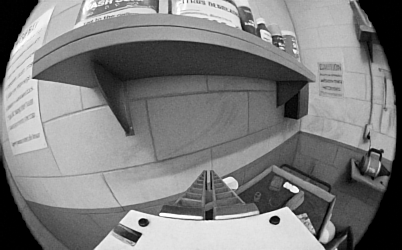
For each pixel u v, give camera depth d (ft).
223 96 1.337
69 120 0.671
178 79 1.082
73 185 0.721
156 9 0.442
